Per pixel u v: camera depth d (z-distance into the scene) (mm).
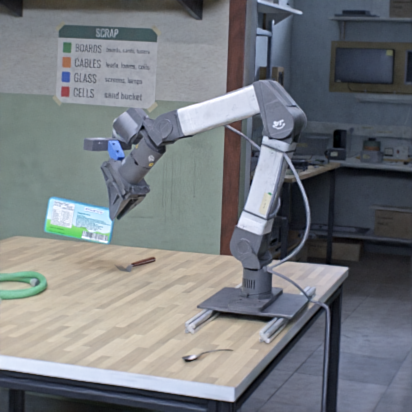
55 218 2173
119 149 2156
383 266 7468
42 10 3827
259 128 7495
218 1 3573
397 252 8011
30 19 3849
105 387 1613
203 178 3642
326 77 8127
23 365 1646
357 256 7641
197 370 1614
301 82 8204
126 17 3705
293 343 1989
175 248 3701
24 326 1848
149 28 3674
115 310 1999
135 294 2149
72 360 1644
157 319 1938
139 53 3695
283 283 2322
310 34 8149
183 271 2419
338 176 8150
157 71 3676
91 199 3810
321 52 8127
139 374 1583
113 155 2144
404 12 7651
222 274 2401
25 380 1668
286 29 8025
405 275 7150
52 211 2172
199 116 2013
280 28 7858
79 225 2169
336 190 8164
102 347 1728
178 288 2225
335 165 7247
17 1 3815
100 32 3745
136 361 1652
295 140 1986
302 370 4731
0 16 3895
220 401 1562
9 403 2836
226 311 1938
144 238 3743
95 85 3768
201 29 3603
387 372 4748
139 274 2364
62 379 1636
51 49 3826
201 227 3658
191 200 3664
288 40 8104
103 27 3739
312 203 8244
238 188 3585
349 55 7866
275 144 1946
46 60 3837
